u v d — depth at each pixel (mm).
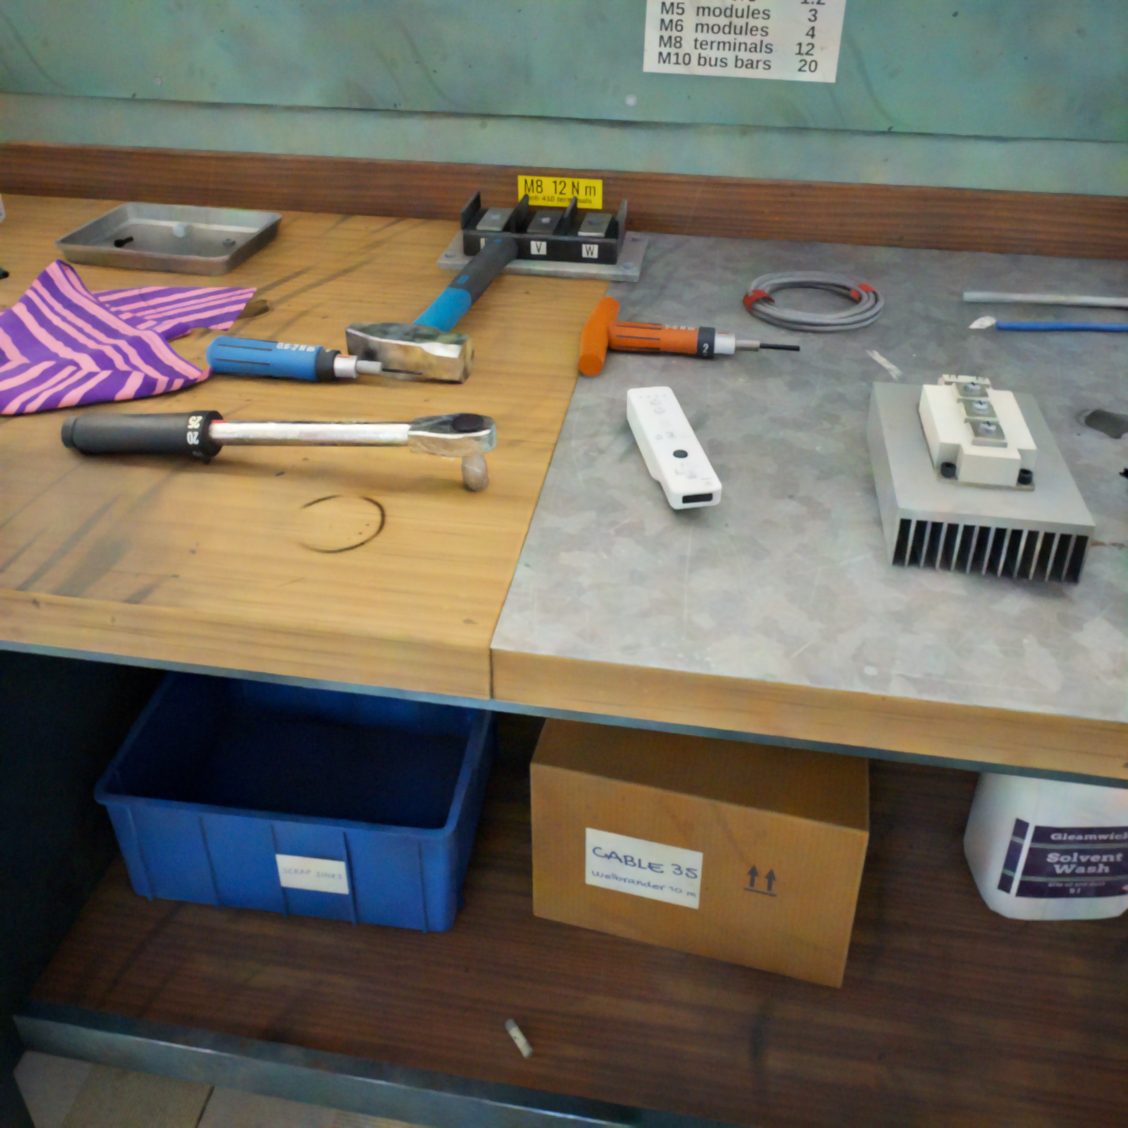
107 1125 1190
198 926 1171
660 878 1105
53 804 1159
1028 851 1131
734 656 610
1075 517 657
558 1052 1053
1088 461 800
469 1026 1075
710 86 1168
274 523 724
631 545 703
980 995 1106
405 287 1094
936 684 591
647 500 750
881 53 1125
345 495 754
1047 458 718
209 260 1099
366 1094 1033
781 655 611
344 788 1336
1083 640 624
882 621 637
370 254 1178
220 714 1410
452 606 648
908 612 645
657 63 1165
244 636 645
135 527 719
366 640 631
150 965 1130
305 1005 1093
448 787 1338
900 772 1367
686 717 617
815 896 1061
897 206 1184
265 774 1355
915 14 1103
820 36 1126
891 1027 1076
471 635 624
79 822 1211
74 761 1192
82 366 908
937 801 1327
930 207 1178
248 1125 1192
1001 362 947
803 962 1107
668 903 1119
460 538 709
